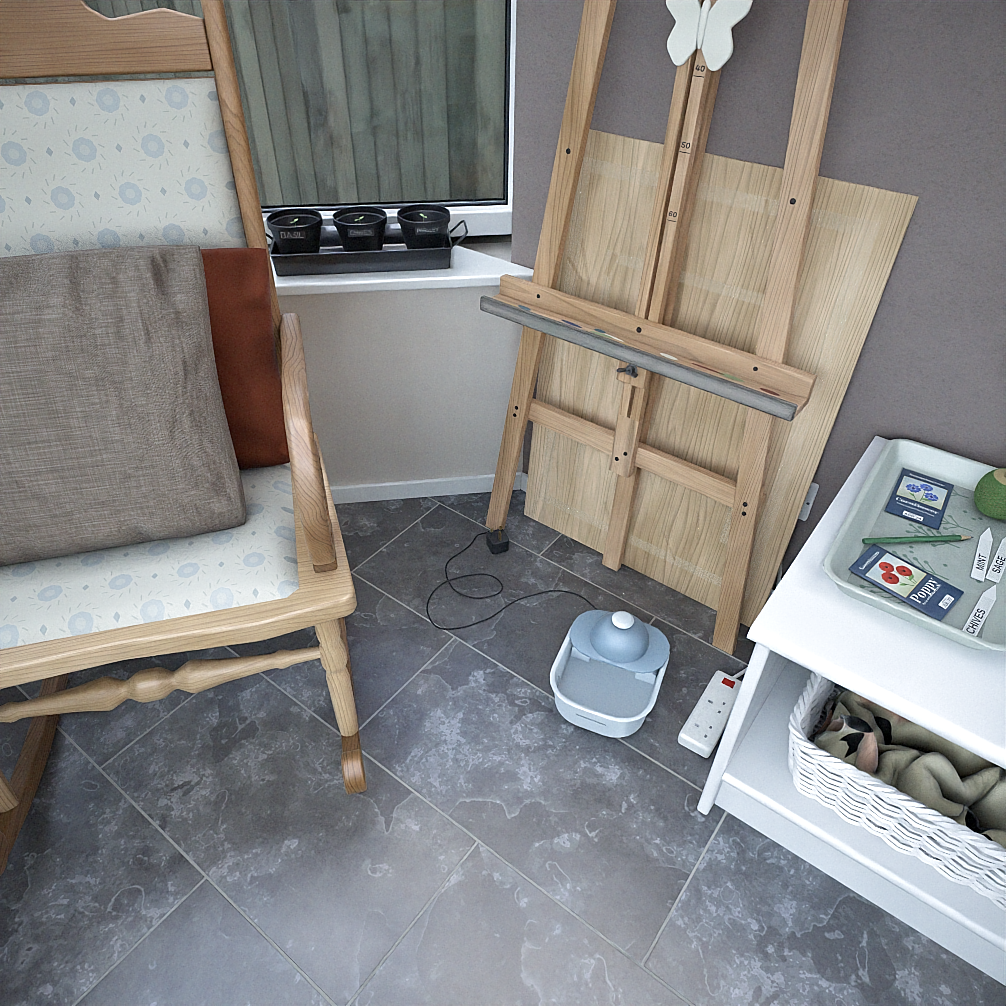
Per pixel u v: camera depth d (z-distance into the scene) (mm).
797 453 1342
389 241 1615
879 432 1279
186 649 1015
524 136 1400
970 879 1037
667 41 1060
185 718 1393
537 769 1325
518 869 1193
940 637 936
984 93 964
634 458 1459
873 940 1121
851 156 1092
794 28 1053
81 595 1027
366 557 1723
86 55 1025
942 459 1178
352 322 1573
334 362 1626
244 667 1129
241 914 1136
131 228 1108
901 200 1076
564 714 1387
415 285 1504
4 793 1148
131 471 1032
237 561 1081
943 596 980
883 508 1119
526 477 1879
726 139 1185
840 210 1129
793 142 1029
